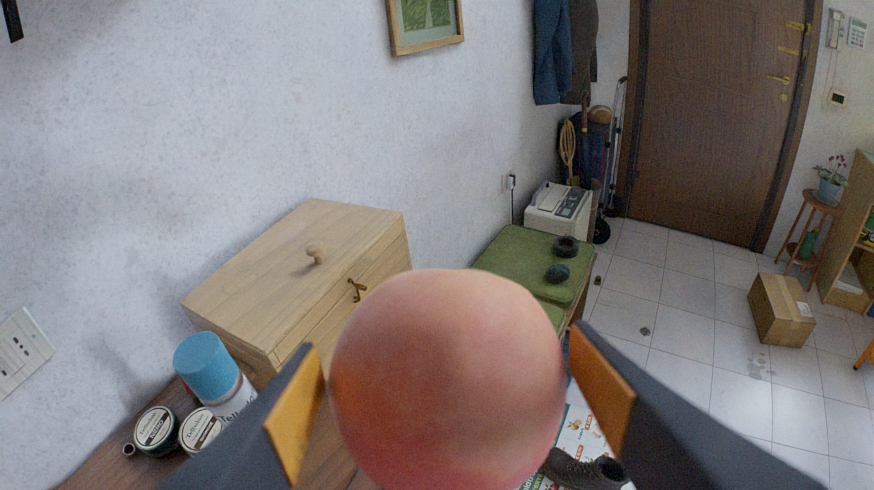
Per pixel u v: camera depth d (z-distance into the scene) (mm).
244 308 406
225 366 288
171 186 437
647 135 1919
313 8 545
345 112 684
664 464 54
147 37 341
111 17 289
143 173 396
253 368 407
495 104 1218
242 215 553
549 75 1421
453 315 91
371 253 501
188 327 503
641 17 1576
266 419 70
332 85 637
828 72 1092
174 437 380
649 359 1390
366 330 98
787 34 1161
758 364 1238
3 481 222
